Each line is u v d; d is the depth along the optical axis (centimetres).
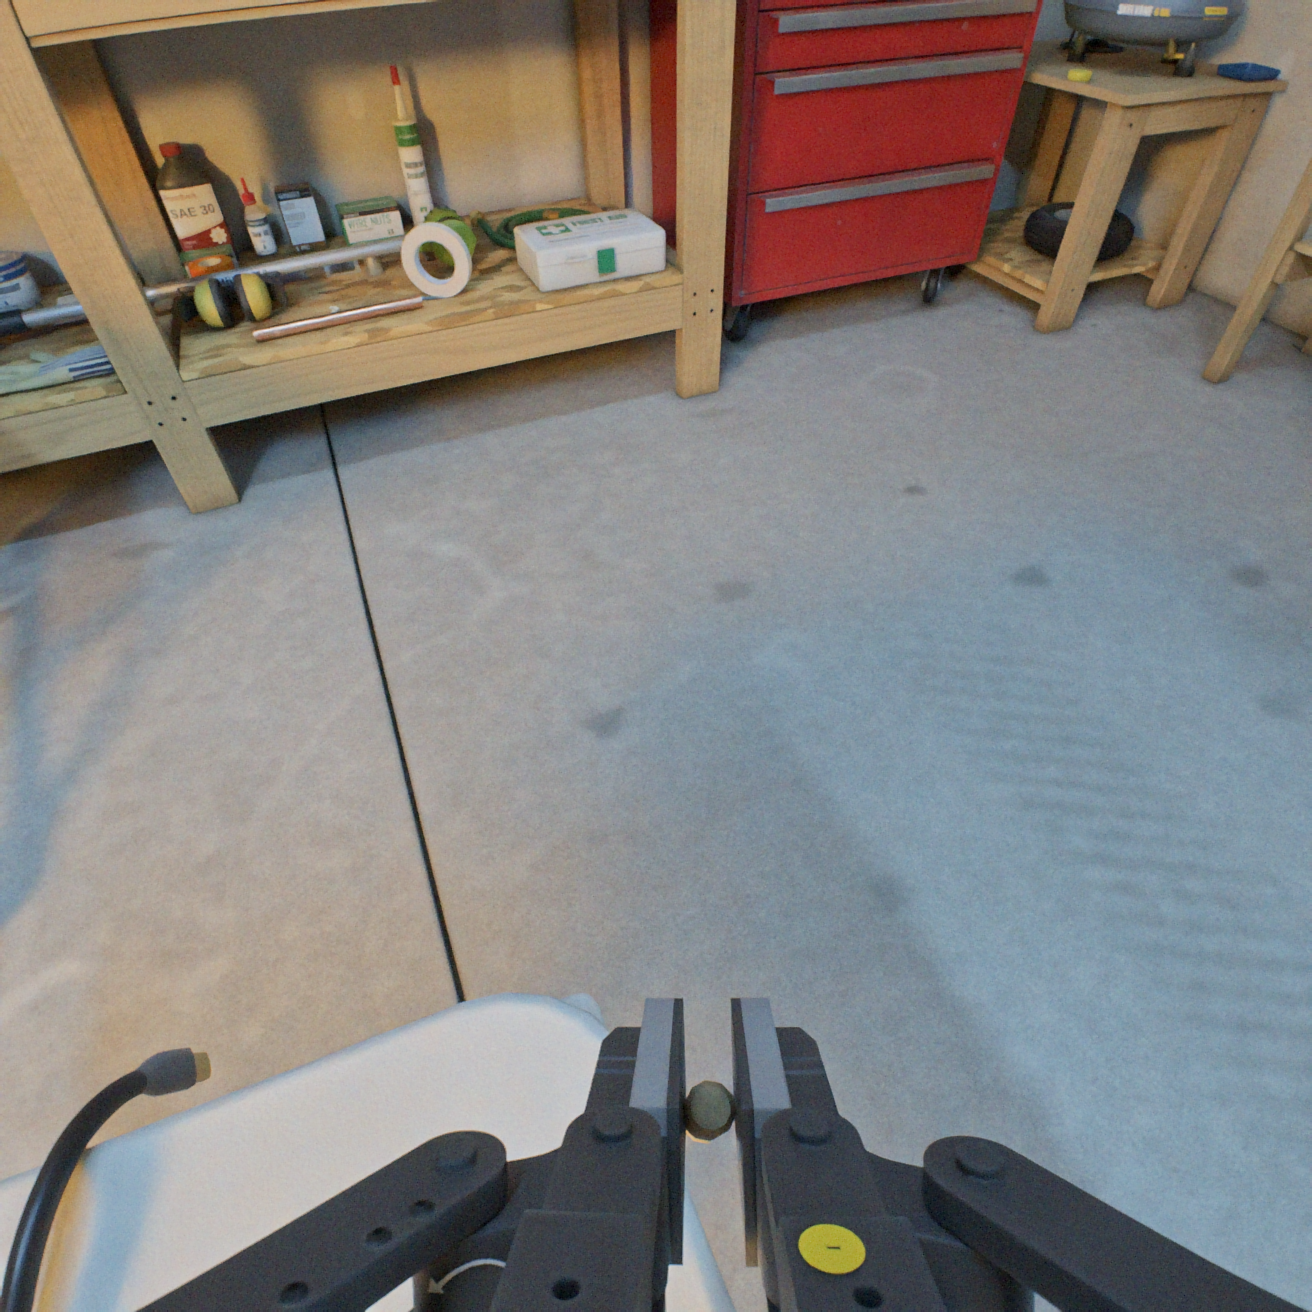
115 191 149.5
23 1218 16.6
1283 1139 69.6
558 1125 18.7
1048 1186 8.2
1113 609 119.6
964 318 195.0
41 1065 77.3
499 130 171.9
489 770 101.8
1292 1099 71.9
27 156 102.1
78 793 100.9
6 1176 70.3
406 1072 19.7
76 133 141.4
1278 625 116.1
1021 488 142.7
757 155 152.1
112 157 145.8
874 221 171.5
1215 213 182.1
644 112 180.5
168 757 104.7
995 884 88.5
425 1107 19.1
